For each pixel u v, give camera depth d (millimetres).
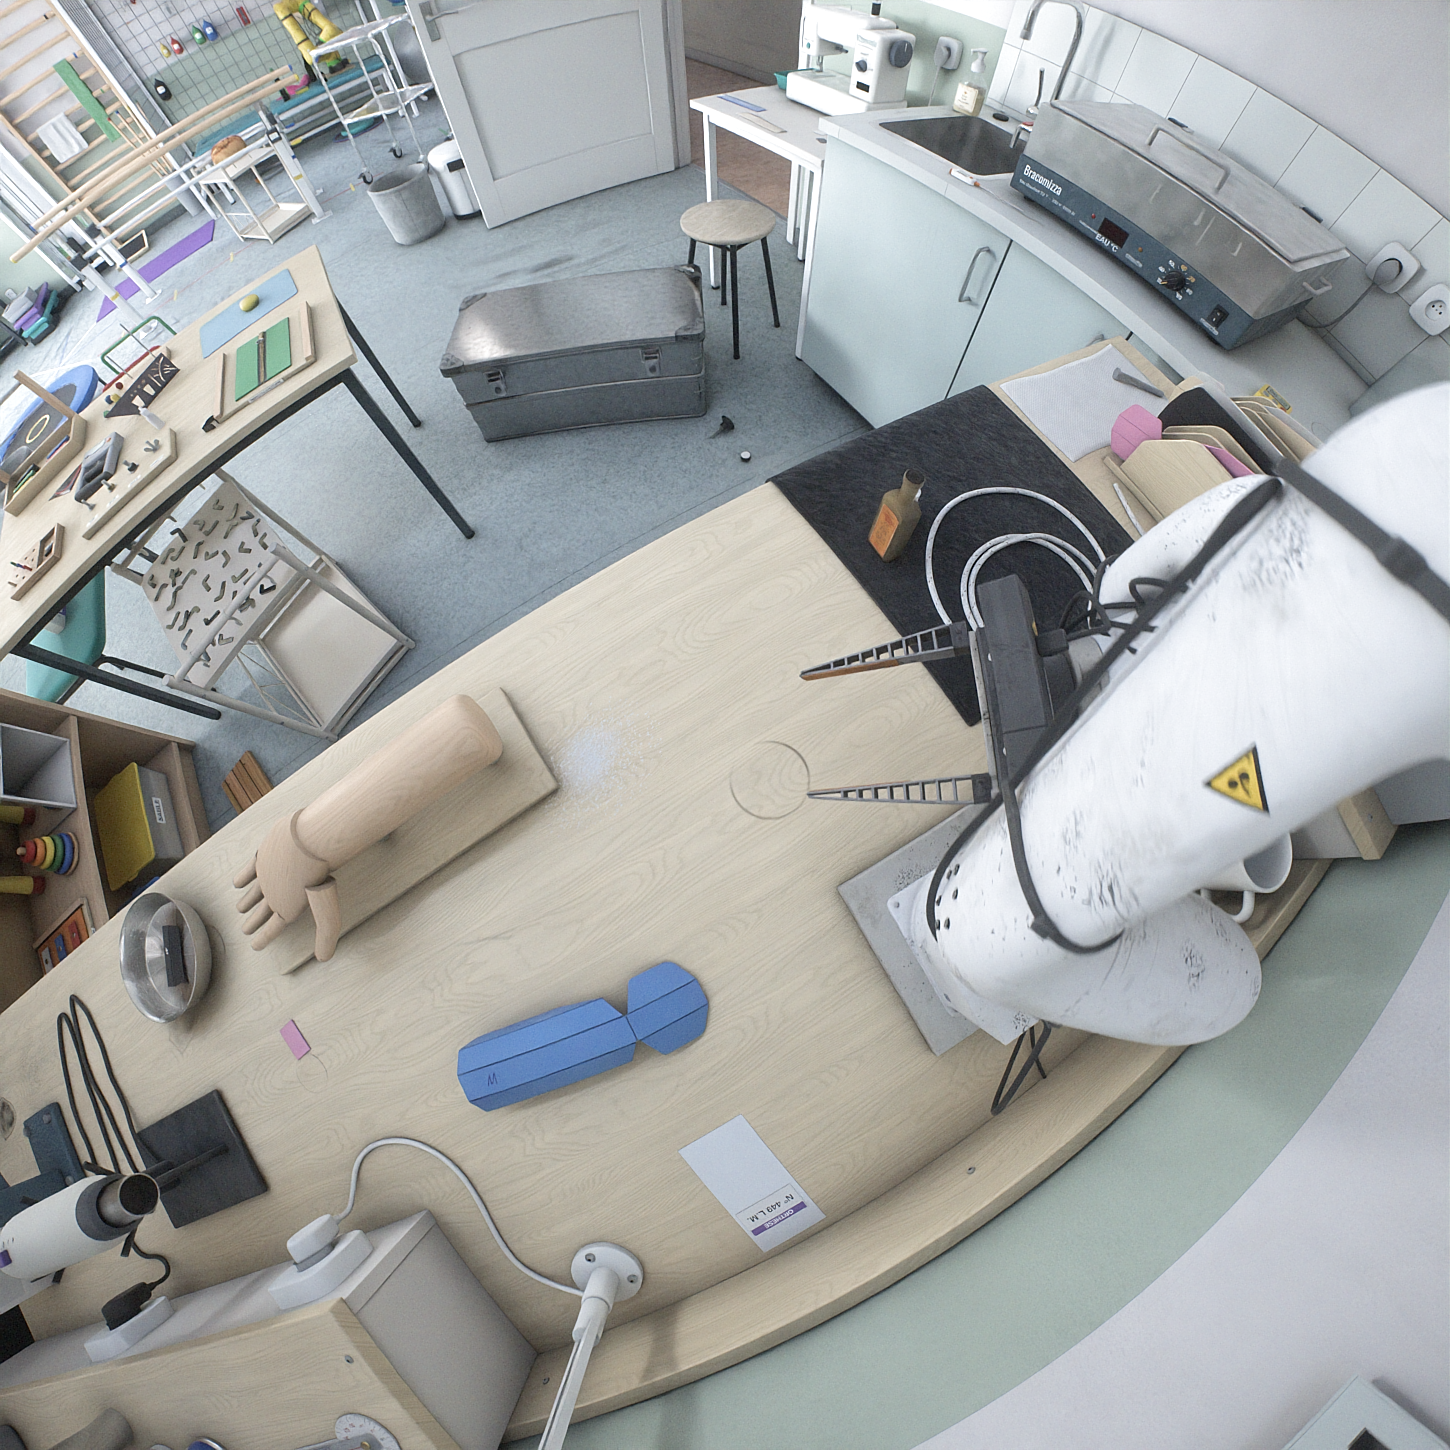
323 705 1389
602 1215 382
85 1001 413
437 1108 407
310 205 2183
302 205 2296
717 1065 423
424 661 1443
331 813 364
